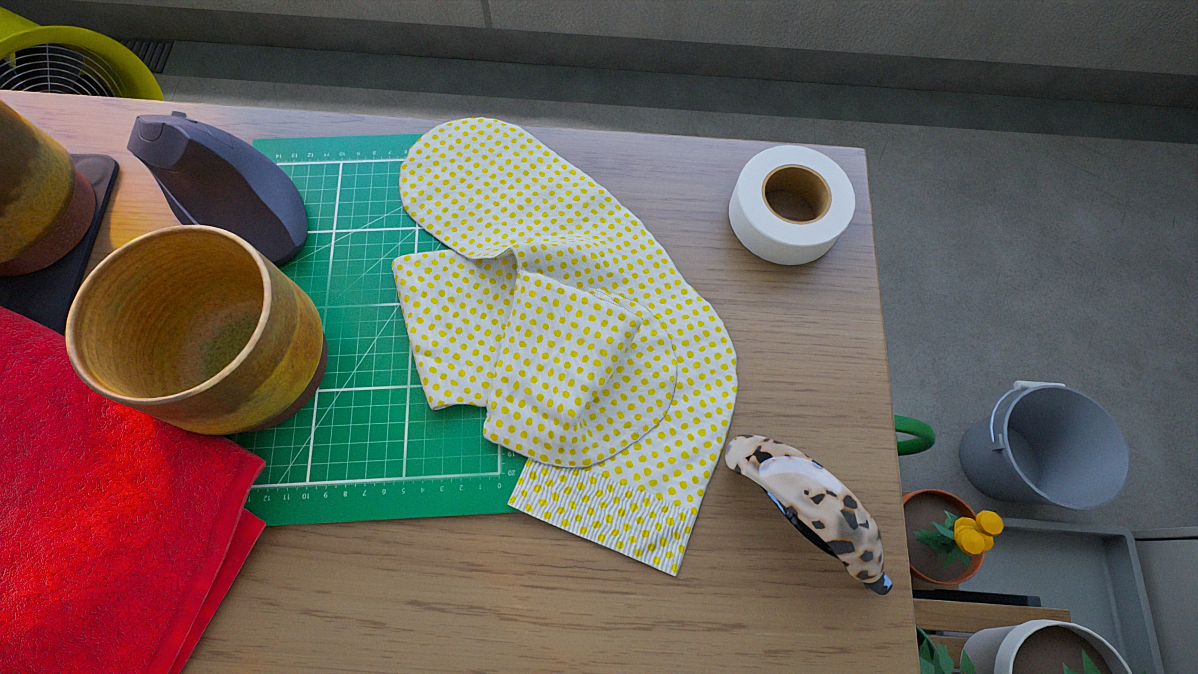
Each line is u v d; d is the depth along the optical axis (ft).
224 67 4.891
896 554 1.056
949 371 4.109
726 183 1.310
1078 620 3.554
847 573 1.043
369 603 1.013
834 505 0.927
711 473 1.093
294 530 1.050
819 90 4.925
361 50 4.940
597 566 1.040
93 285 0.917
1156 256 4.444
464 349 1.143
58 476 0.977
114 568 0.943
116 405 1.019
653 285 1.213
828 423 1.133
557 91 4.871
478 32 4.691
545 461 1.078
